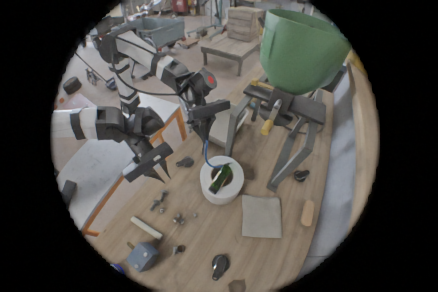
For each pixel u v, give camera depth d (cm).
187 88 45.9
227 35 296.2
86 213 45.8
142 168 32.1
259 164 63.8
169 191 56.0
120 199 135.9
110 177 55.2
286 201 54.0
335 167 56.4
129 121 37.4
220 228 48.4
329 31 32.8
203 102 38.8
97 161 59.4
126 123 37.5
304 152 36.4
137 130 35.7
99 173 56.0
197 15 639.7
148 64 42.3
